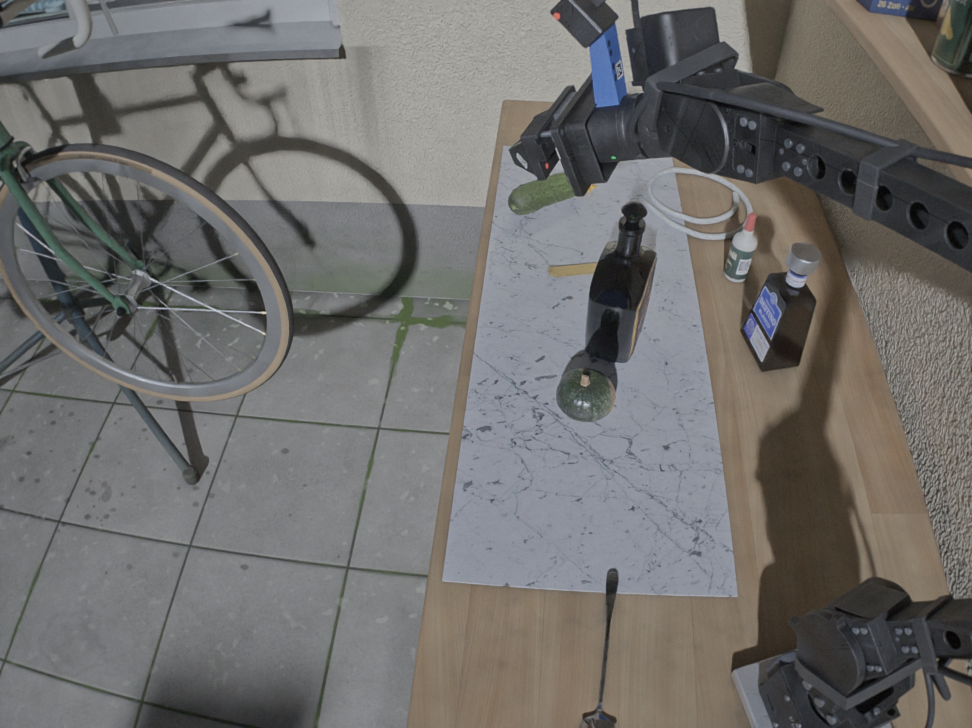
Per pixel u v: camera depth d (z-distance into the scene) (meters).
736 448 0.849
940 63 0.634
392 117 1.726
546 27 1.524
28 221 1.605
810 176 0.427
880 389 0.910
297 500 1.683
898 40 0.681
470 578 0.734
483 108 1.690
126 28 1.665
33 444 1.774
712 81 0.507
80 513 1.631
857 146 0.403
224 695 1.342
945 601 0.439
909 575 0.720
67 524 1.607
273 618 1.471
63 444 1.778
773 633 0.685
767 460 0.836
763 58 1.518
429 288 2.143
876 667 0.467
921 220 0.381
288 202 1.945
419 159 1.812
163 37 1.650
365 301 2.163
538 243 1.114
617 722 0.629
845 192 0.404
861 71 1.072
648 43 0.518
